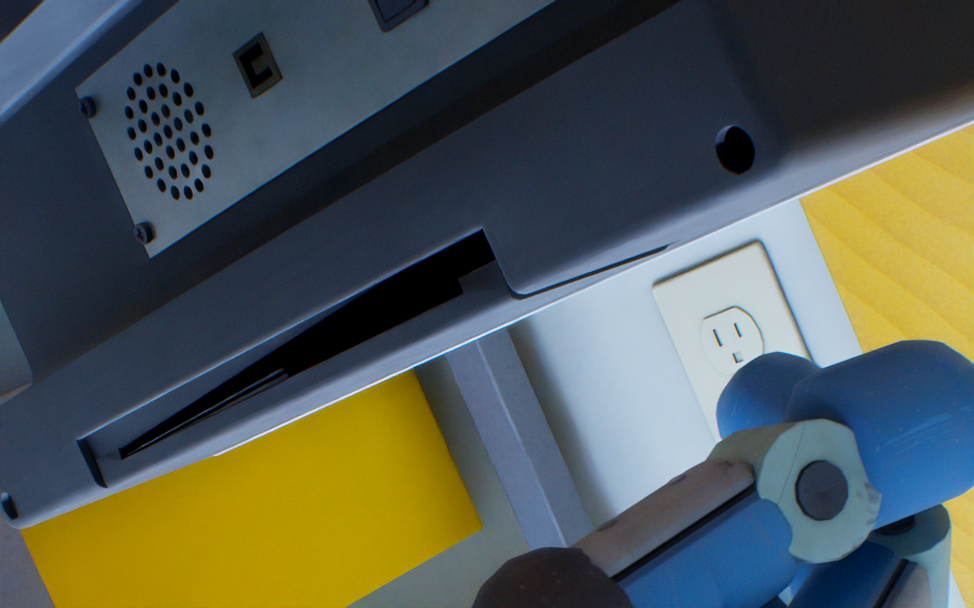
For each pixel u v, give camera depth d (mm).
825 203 820
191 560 857
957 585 852
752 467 186
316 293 380
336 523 917
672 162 303
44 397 471
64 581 810
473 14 361
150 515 846
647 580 181
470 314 354
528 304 372
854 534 188
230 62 417
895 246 806
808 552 186
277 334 397
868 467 188
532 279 337
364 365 382
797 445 185
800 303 865
